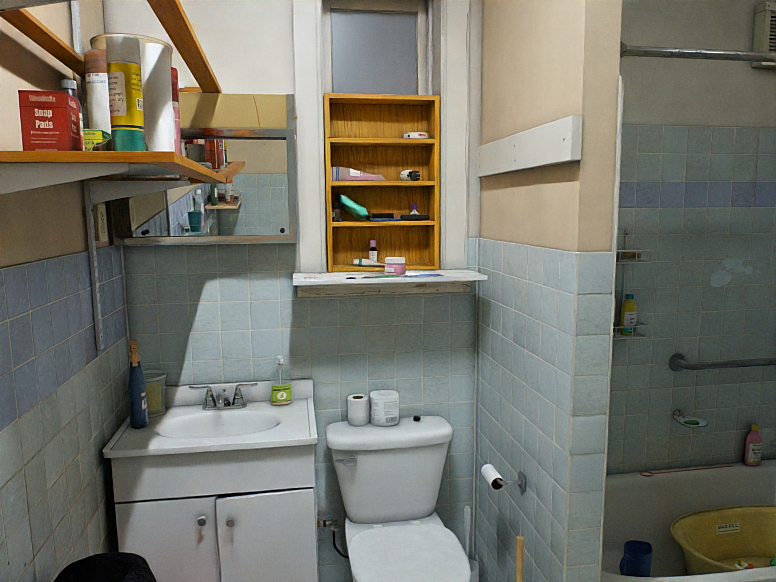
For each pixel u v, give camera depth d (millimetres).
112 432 1906
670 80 2323
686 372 2506
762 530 2422
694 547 2357
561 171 1576
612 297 1527
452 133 2195
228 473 1840
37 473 1343
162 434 1962
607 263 1512
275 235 2041
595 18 1428
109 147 1198
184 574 1862
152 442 1820
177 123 1454
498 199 2062
